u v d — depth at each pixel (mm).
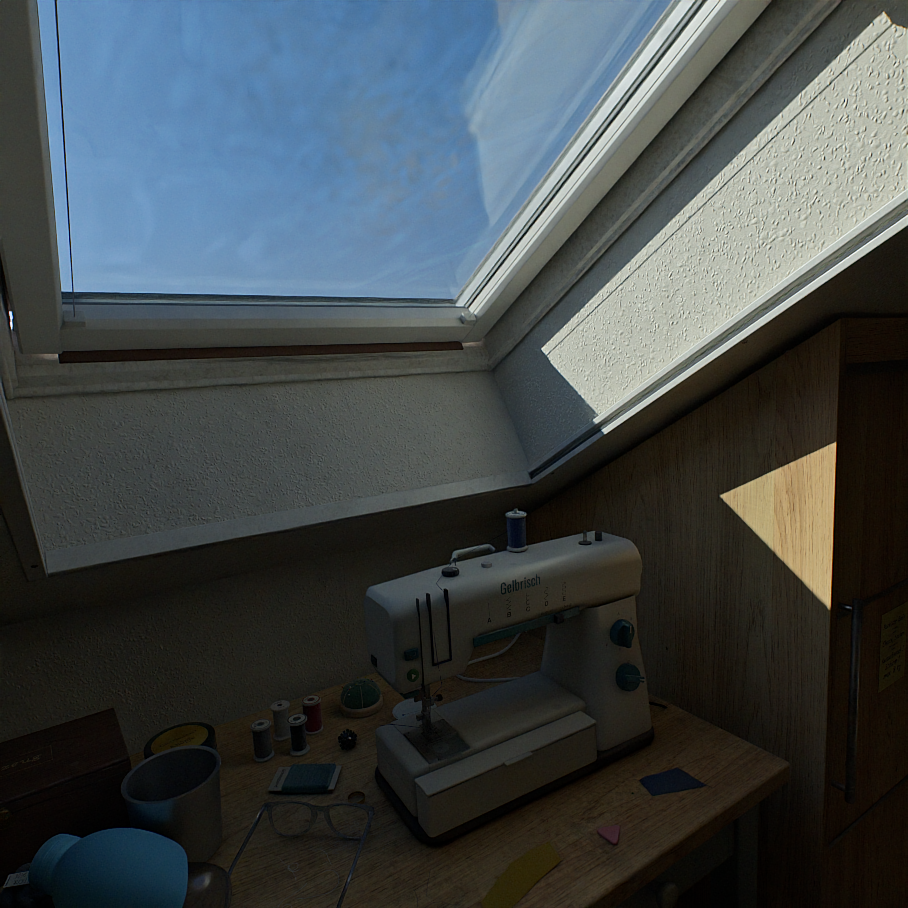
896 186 618
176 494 842
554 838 730
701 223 800
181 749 780
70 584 785
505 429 1162
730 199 764
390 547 1183
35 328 766
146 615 959
